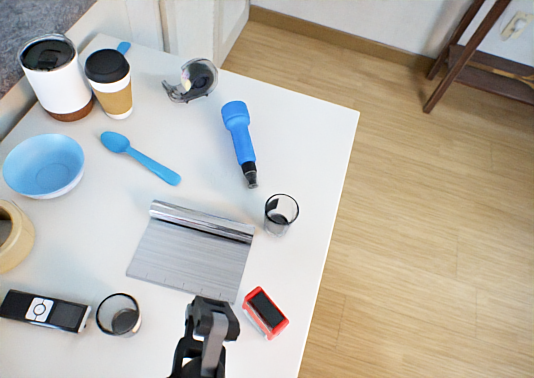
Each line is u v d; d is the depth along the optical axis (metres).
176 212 0.532
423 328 1.268
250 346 0.478
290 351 0.480
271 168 0.622
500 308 1.338
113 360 0.450
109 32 0.823
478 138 1.760
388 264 1.374
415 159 1.646
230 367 0.462
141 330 0.472
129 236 0.533
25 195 0.511
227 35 1.664
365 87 1.844
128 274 0.504
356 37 1.913
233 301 0.503
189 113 0.661
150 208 0.533
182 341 0.255
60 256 0.507
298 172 0.624
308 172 0.627
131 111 0.644
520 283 1.398
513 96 1.608
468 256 1.431
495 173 1.661
